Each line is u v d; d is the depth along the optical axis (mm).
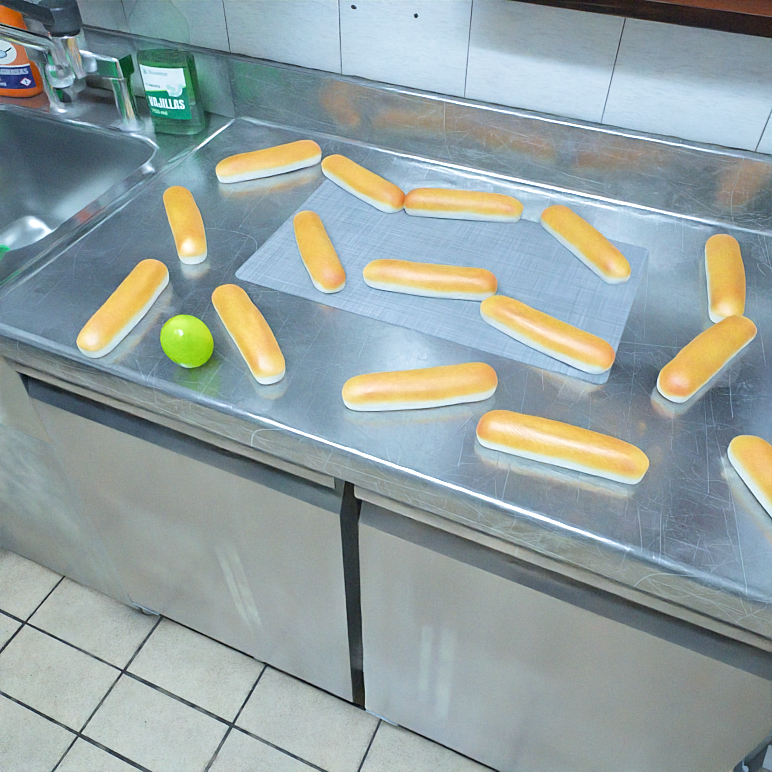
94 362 832
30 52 1205
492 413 735
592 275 945
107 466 1043
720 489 707
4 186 1392
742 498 700
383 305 900
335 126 1184
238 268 955
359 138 1180
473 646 943
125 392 841
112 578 1398
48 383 973
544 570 781
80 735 1354
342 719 1374
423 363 830
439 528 814
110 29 1262
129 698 1400
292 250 982
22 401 1025
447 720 1146
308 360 832
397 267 902
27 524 1393
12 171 1385
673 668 783
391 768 1315
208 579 1170
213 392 796
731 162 968
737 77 915
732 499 699
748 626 655
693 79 937
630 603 755
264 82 1185
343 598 1009
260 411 776
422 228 1020
